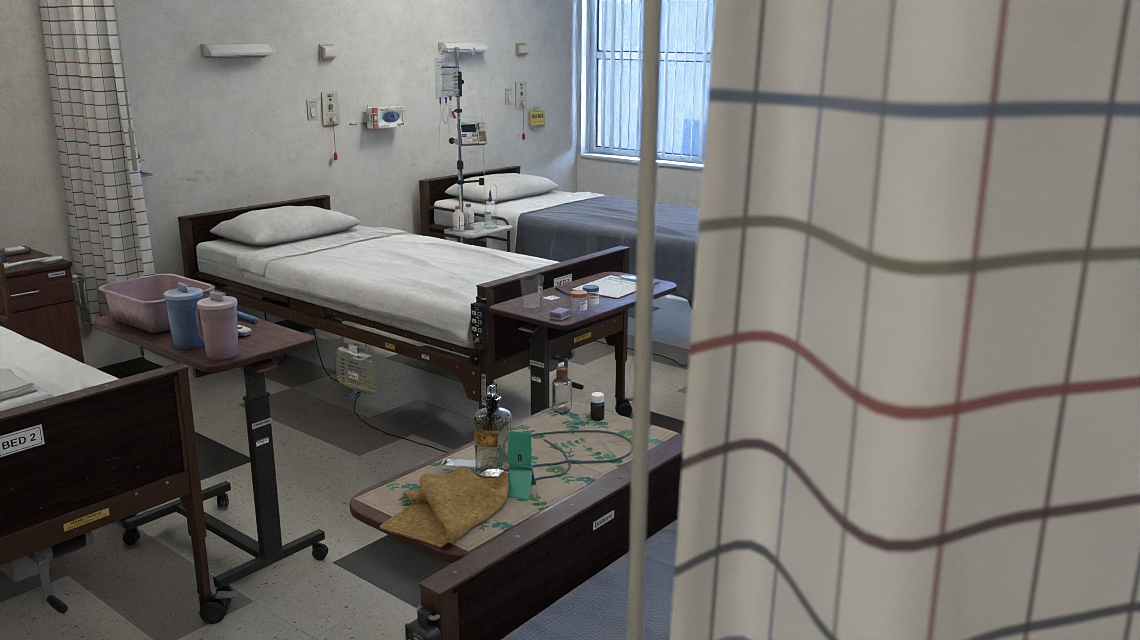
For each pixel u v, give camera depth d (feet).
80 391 8.330
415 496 6.501
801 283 1.507
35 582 10.387
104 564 10.742
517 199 20.615
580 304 11.434
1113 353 1.348
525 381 16.411
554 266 12.973
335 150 18.757
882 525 1.293
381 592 10.234
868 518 1.306
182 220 16.207
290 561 10.821
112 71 13.672
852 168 1.304
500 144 22.442
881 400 1.258
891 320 1.226
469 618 5.533
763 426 1.627
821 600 1.441
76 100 14.061
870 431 1.282
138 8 15.416
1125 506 1.443
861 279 1.279
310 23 17.914
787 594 1.586
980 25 1.115
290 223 16.214
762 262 1.553
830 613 1.413
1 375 9.018
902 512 1.280
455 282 13.682
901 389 1.235
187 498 9.312
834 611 1.400
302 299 14.574
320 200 18.307
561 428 7.824
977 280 1.213
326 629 9.598
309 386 16.132
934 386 1.233
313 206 17.377
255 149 17.506
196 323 9.598
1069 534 1.419
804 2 1.447
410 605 10.005
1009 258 1.230
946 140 1.147
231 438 14.067
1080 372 1.339
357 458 13.431
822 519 1.430
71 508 8.362
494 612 5.705
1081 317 1.312
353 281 13.741
